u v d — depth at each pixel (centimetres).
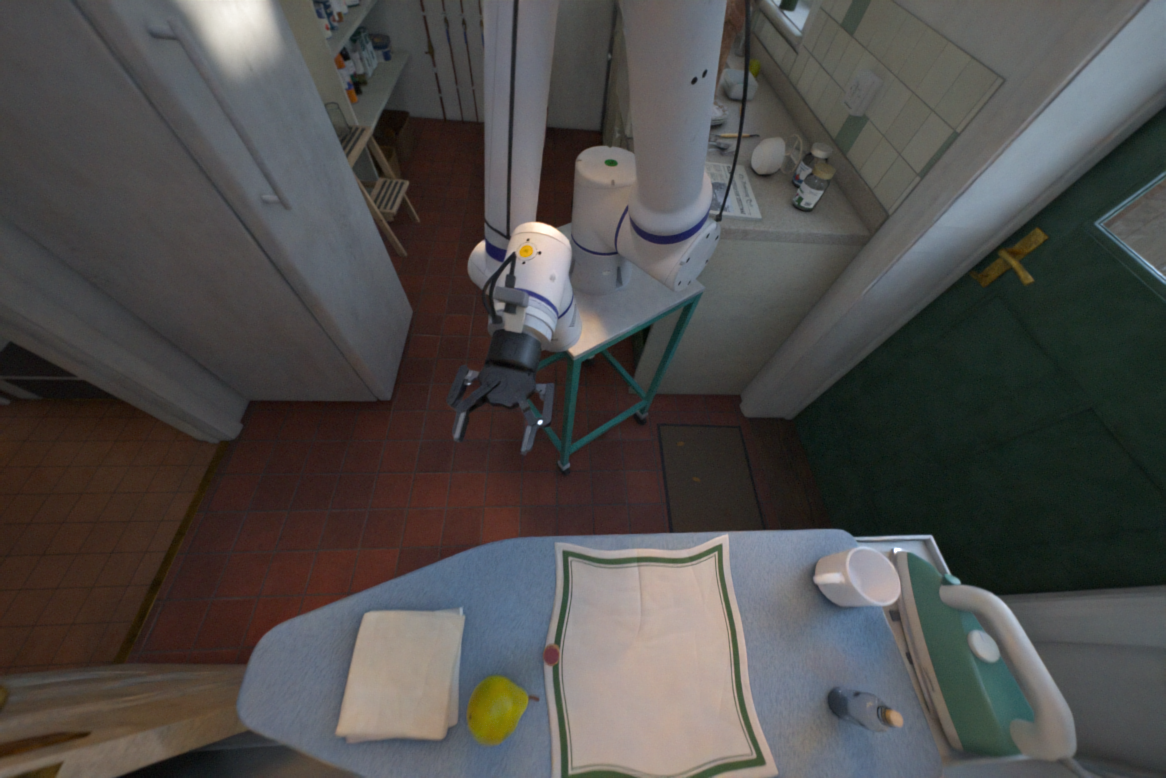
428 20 253.6
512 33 40.4
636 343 185.1
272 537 138.6
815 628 58.2
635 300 100.6
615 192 78.4
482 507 150.4
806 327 140.9
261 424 160.2
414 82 282.0
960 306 108.7
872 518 137.9
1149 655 60.2
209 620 124.4
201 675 98.8
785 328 146.3
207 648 120.7
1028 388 93.5
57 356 104.3
